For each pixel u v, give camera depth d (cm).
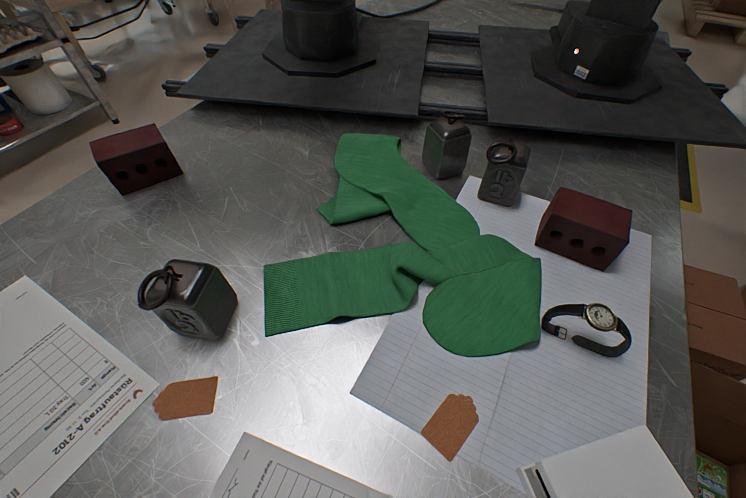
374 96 54.2
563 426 27.6
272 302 33.8
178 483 24.7
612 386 29.6
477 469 25.7
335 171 46.7
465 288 34.0
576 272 37.0
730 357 95.7
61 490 24.4
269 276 35.6
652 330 33.0
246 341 31.5
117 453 25.8
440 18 83.1
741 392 79.5
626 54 52.6
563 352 31.4
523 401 28.7
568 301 34.8
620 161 49.4
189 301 26.8
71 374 29.3
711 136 49.1
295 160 48.0
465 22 81.8
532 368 30.4
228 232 39.6
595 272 37.1
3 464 25.2
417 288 34.1
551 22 83.0
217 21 290.9
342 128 53.1
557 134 53.3
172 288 26.5
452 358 30.9
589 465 21.6
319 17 54.5
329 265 36.1
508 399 28.8
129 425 27.0
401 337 32.0
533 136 52.9
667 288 36.0
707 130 50.1
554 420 27.8
